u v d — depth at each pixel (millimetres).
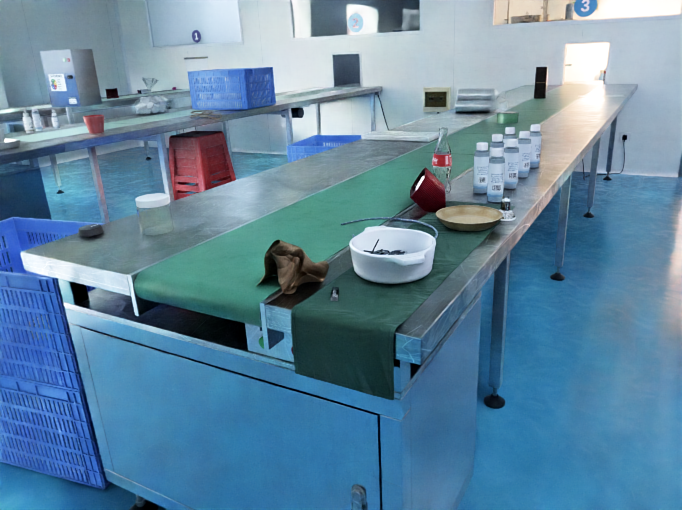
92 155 3824
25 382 1545
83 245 1249
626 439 1709
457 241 1159
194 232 1303
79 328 1284
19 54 6326
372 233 1063
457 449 1244
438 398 1066
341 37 5924
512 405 1896
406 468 958
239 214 1432
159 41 8013
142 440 1307
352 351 847
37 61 6516
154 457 1306
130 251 1195
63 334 1426
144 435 1296
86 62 3494
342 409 960
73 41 6872
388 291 938
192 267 1082
